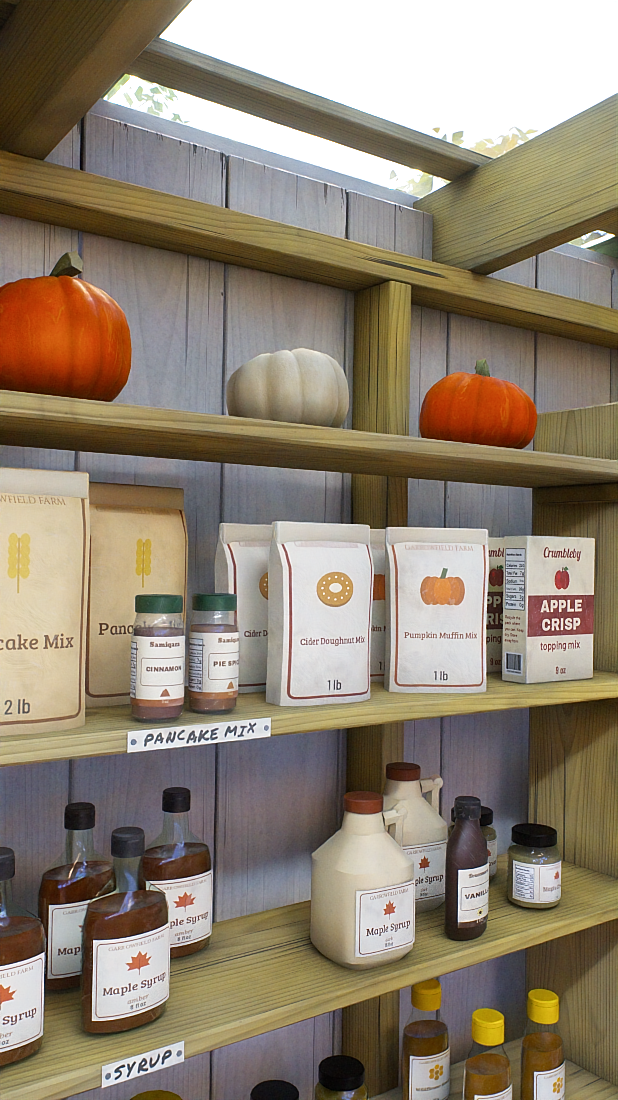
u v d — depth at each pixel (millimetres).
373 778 1272
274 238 1158
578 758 1330
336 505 1311
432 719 1414
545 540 1157
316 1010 911
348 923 969
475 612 1062
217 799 1205
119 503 961
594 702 1292
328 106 1187
